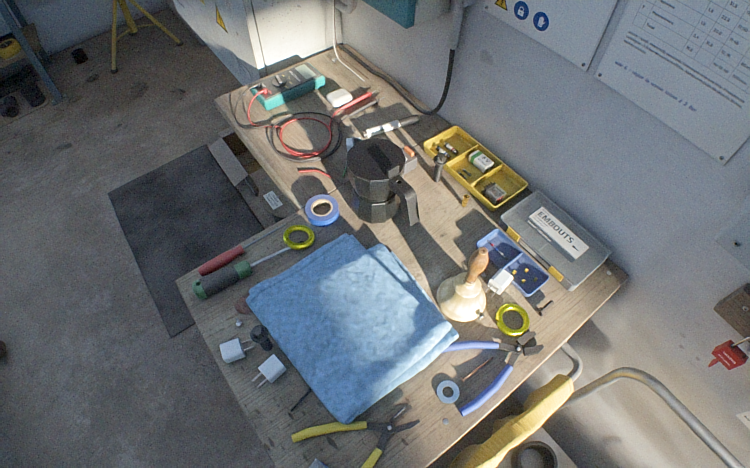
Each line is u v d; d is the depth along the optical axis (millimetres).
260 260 702
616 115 574
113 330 1518
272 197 1662
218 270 677
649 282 667
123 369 1432
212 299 674
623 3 481
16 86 2407
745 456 633
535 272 698
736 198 478
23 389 1370
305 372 586
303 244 716
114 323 1535
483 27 698
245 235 1768
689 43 437
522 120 736
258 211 1846
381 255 702
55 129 2190
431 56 853
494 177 822
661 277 641
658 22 455
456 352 624
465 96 831
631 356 788
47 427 1299
